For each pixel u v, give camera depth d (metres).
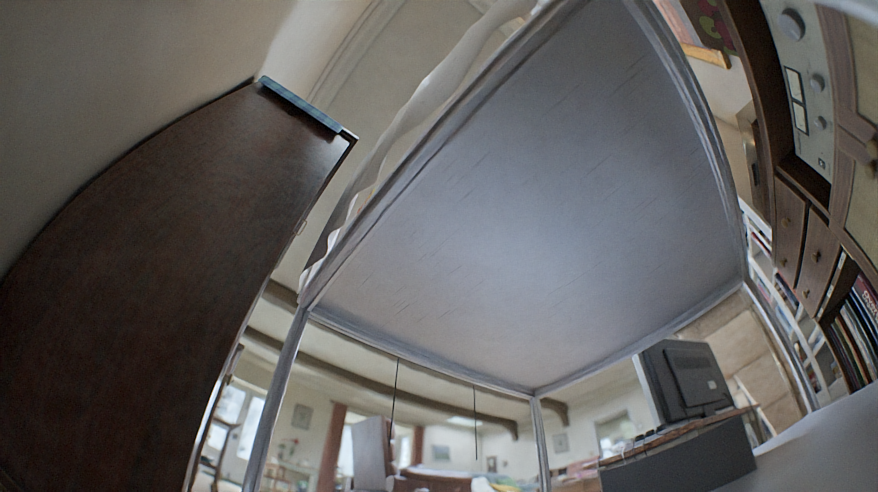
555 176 0.604
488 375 1.240
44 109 0.137
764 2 0.167
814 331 0.594
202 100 0.635
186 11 0.332
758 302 0.691
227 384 0.707
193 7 0.342
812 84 0.170
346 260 0.729
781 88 0.299
